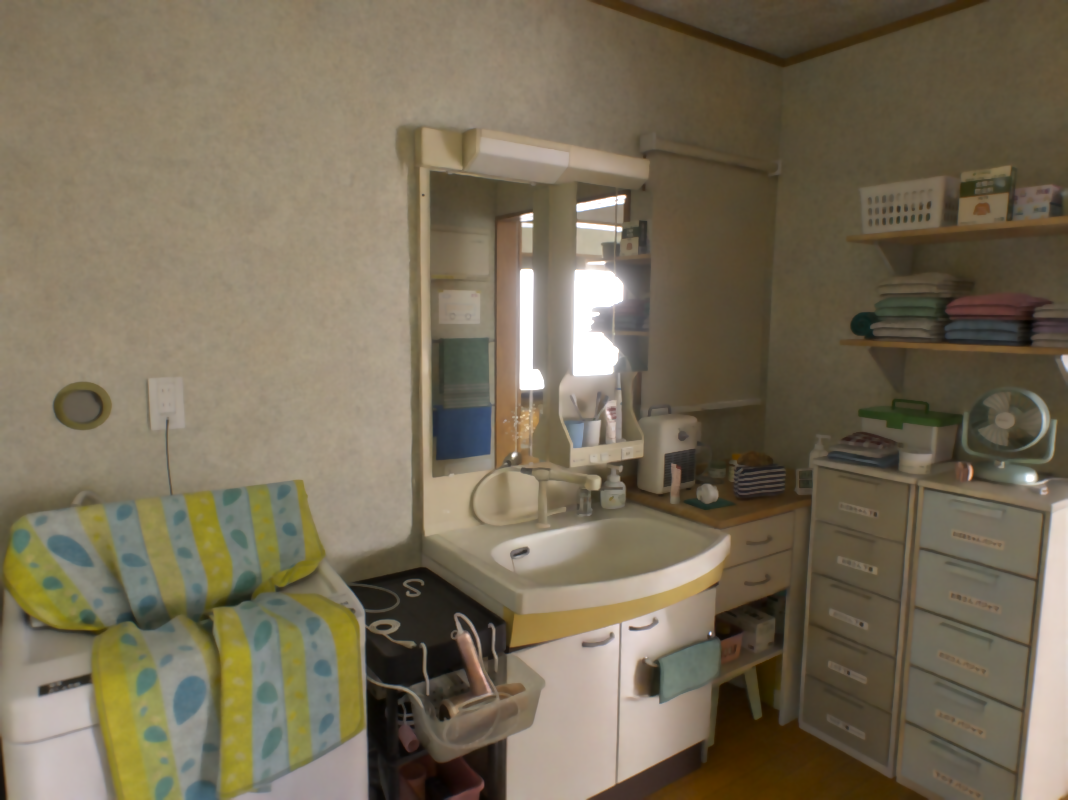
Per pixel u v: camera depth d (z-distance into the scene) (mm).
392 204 1843
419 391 1937
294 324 1730
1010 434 2138
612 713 1876
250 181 1636
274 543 1373
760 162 2589
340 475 1841
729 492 2401
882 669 2224
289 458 1759
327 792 1234
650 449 2334
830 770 2163
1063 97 1973
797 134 2665
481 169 1914
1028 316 1903
